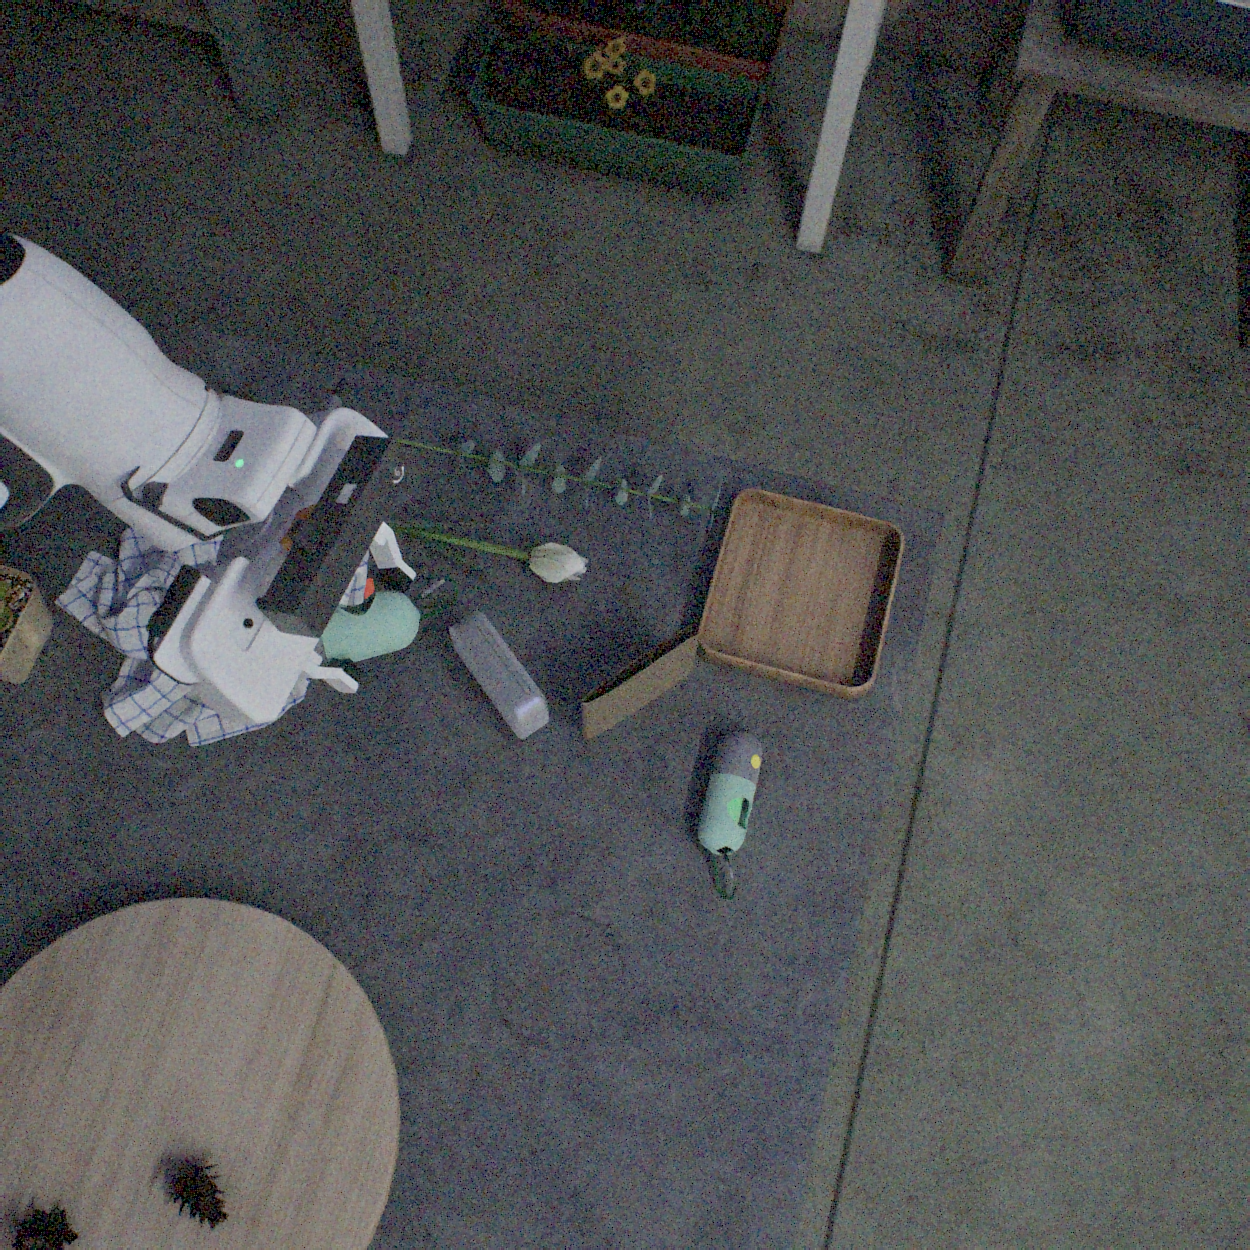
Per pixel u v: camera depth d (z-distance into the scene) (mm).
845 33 2005
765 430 2336
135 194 2510
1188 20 1882
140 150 2548
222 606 766
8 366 670
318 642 849
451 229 2488
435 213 2501
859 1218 1871
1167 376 2385
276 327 2404
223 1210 998
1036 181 2542
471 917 1131
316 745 1185
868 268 2465
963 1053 1954
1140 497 2295
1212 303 2444
